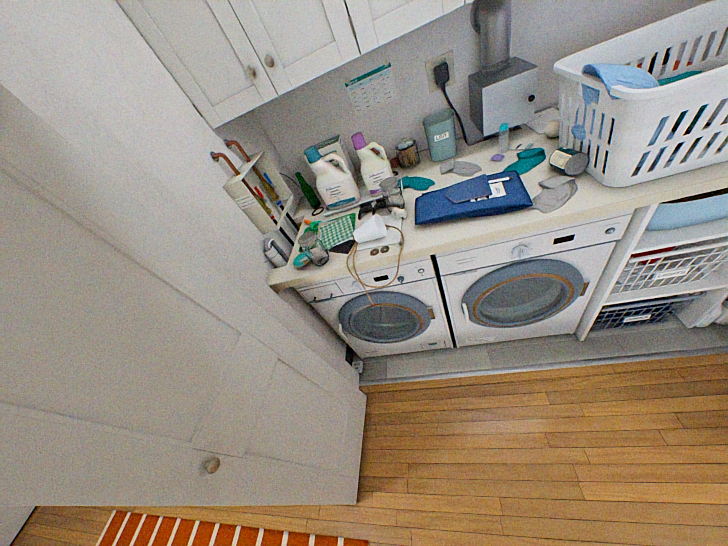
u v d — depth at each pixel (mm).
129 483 446
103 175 481
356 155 1363
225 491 608
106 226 474
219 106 880
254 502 678
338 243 1022
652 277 1060
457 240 810
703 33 716
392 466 1241
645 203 682
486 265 945
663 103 536
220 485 599
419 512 1097
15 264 372
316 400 1035
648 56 758
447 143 1113
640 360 1159
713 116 641
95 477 408
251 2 689
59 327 404
